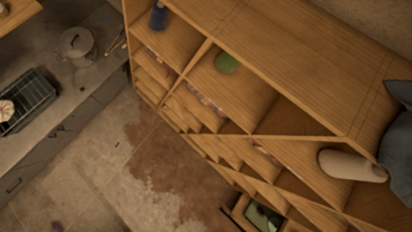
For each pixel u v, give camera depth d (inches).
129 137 81.90
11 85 49.80
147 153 79.57
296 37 18.77
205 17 19.55
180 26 35.31
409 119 14.86
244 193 67.88
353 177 22.87
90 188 74.45
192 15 19.62
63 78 54.87
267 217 65.13
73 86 53.99
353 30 19.19
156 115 85.66
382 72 17.44
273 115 27.04
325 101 16.31
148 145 80.77
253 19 19.54
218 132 40.69
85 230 69.38
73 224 70.01
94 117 80.75
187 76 31.50
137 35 34.43
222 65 30.09
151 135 82.34
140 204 72.67
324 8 20.09
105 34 60.79
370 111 16.04
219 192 74.55
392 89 16.65
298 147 27.51
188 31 34.91
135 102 87.80
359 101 16.36
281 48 18.26
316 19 19.65
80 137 81.62
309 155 27.12
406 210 20.03
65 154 78.98
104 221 70.48
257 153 39.60
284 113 25.09
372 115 15.91
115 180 75.62
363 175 21.67
